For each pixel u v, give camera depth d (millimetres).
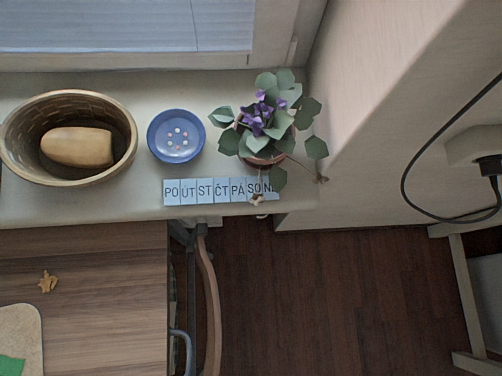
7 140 691
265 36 672
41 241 797
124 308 773
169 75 804
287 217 1209
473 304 1387
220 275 1524
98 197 738
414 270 1564
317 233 1581
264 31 659
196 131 768
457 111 480
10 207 727
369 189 879
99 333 761
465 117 501
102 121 764
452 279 1563
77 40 628
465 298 1402
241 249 1552
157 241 806
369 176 763
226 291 1511
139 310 774
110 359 751
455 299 1545
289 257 1553
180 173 756
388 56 417
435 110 472
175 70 805
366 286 1540
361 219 1345
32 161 725
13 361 736
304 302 1515
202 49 655
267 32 662
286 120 622
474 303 1388
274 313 1500
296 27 695
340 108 591
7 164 668
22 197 732
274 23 641
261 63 752
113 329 764
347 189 865
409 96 430
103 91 789
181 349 1057
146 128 775
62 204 732
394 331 1506
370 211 1186
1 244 793
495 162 551
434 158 670
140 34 614
